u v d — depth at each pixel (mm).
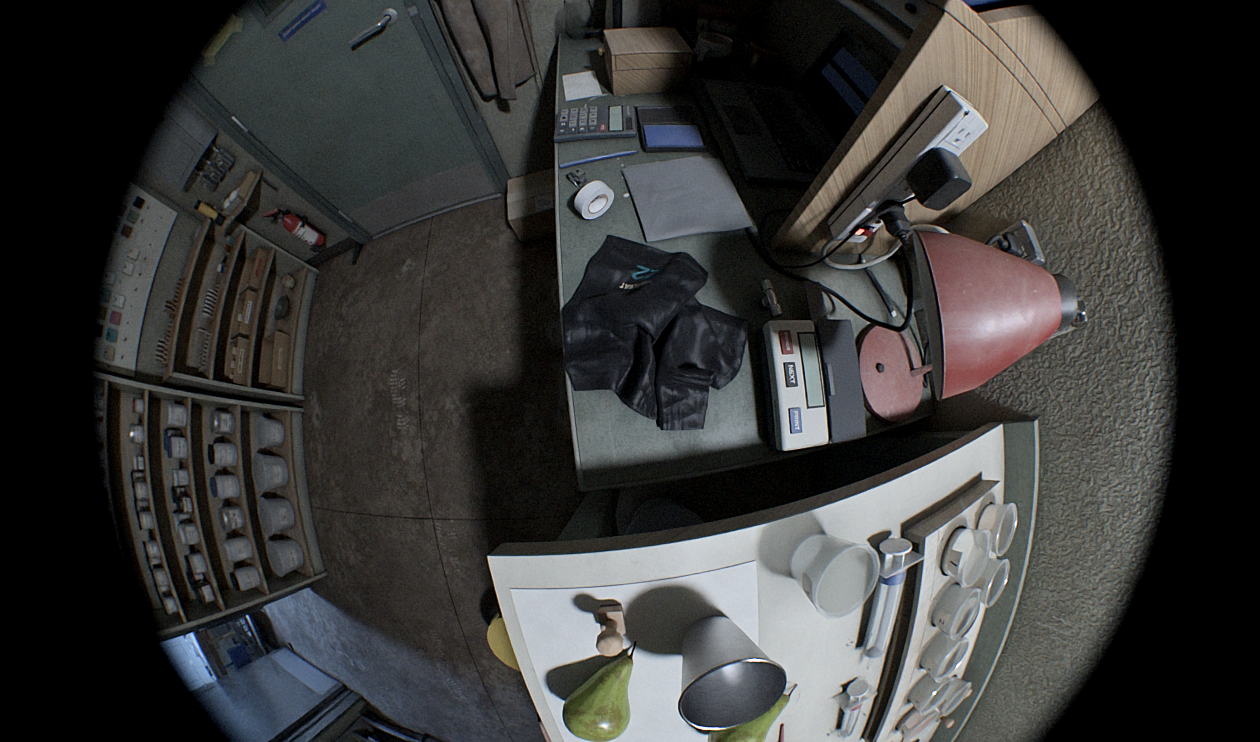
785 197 446
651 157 453
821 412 343
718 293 416
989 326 116
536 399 1140
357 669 868
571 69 503
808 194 302
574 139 452
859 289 423
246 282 742
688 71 504
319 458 1075
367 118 606
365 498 1058
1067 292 70
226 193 395
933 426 402
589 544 244
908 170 185
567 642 210
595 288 411
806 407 344
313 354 1155
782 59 520
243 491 601
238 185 412
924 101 123
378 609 967
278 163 508
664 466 381
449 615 990
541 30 537
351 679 841
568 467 1105
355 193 915
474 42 477
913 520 227
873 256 434
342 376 1140
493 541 1055
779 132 452
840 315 415
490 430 1120
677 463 382
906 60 96
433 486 1080
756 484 817
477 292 1202
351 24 235
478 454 1105
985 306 115
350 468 1076
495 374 1152
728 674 180
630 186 433
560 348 1169
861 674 197
